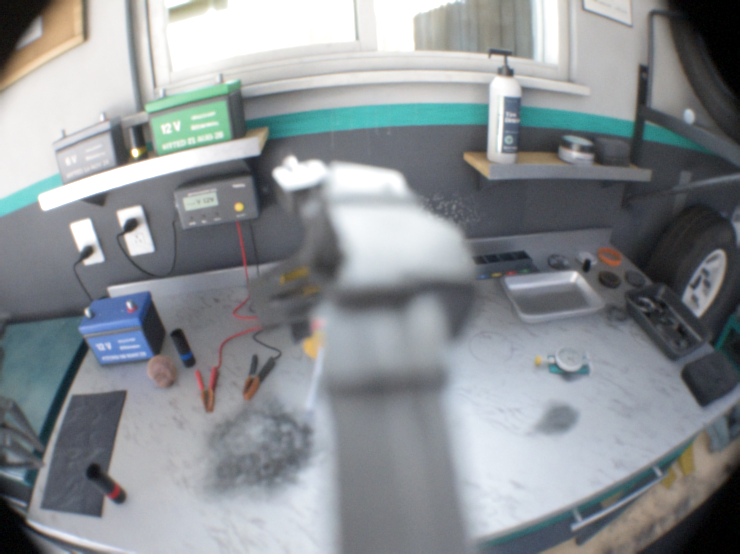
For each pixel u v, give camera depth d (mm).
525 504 386
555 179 801
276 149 693
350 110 671
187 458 466
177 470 447
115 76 540
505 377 570
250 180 674
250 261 819
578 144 653
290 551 360
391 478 96
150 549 336
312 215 259
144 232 731
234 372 614
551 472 416
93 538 326
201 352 656
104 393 556
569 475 406
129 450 467
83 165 533
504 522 370
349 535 83
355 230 170
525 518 369
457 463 98
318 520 397
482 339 647
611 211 871
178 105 500
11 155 549
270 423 525
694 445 1094
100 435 479
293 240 806
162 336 677
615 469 393
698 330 559
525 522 366
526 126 723
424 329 134
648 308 641
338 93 650
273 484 440
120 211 694
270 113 652
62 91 518
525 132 730
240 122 570
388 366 120
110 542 329
